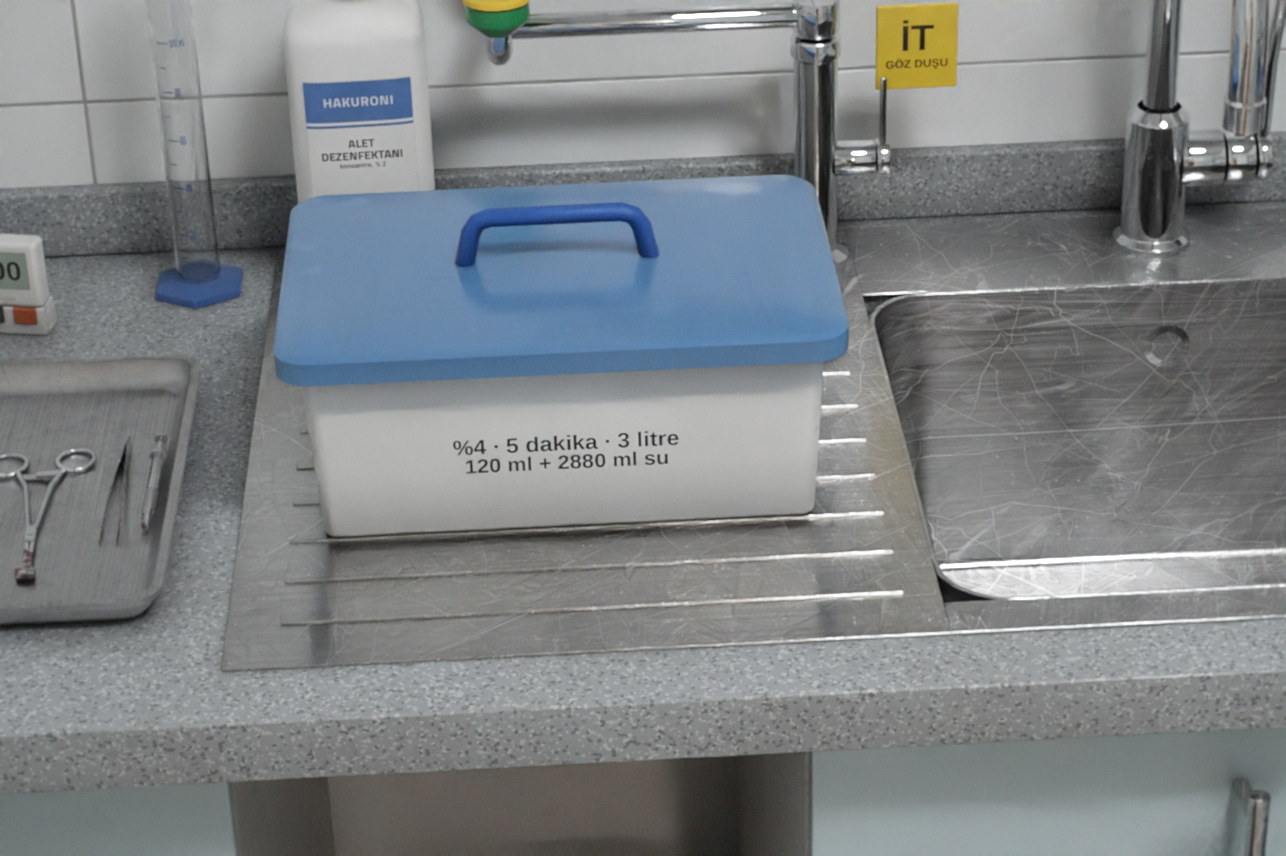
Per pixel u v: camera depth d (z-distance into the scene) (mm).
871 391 1852
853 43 2031
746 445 1684
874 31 2027
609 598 1645
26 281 1934
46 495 1753
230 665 1595
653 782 2325
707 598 1639
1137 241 2014
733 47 2028
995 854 1653
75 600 1624
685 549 1690
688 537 1701
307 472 1779
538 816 2335
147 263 2048
